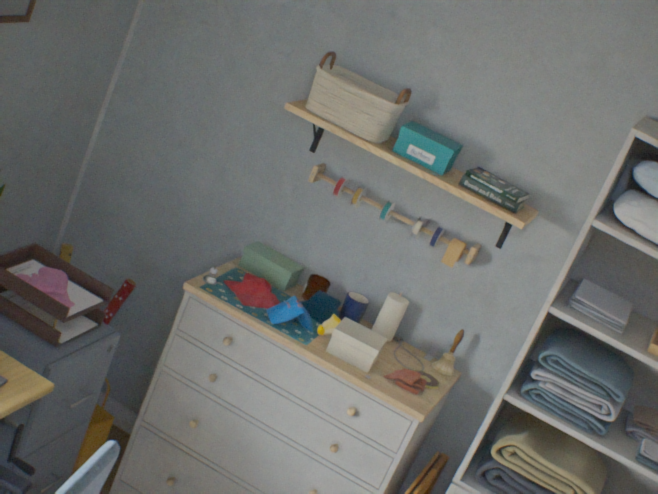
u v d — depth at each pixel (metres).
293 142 3.965
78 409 3.594
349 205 3.938
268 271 3.934
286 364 3.618
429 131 3.699
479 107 3.716
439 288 3.884
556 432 3.705
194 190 4.134
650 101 3.522
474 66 3.695
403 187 3.859
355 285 3.988
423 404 3.546
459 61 3.709
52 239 4.303
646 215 3.222
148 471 3.884
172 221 4.190
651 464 3.355
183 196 4.154
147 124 4.149
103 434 4.004
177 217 4.180
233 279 3.846
